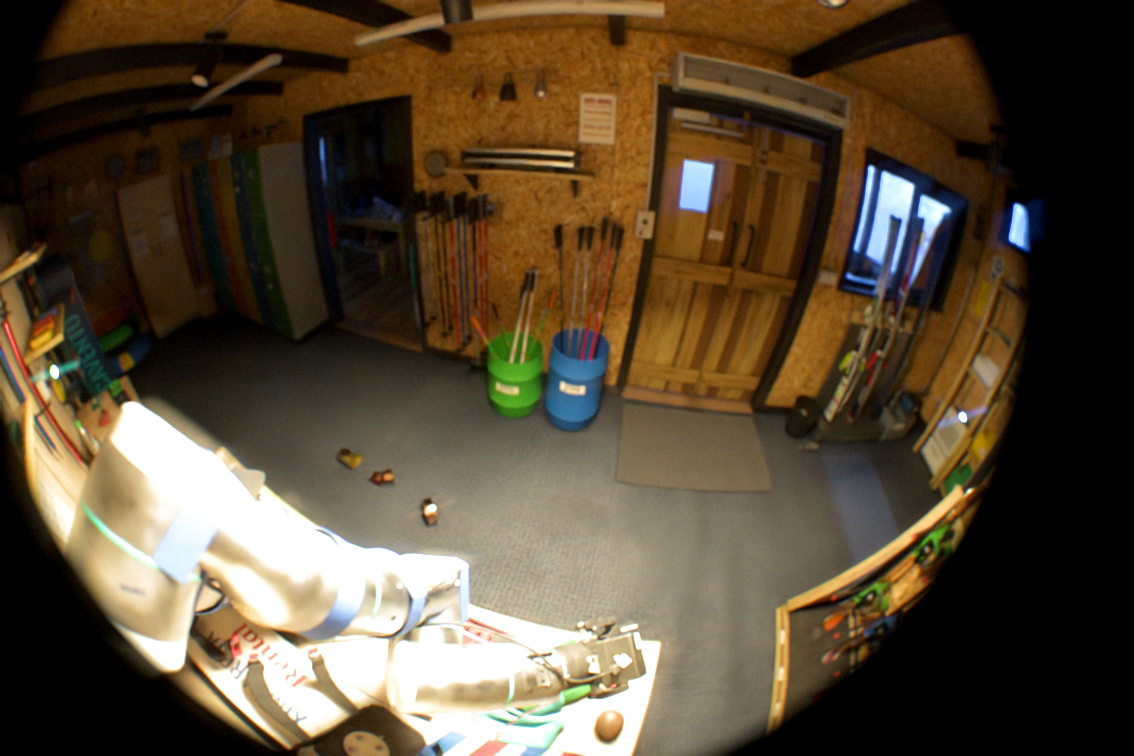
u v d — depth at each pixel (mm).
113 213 1966
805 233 1657
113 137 1731
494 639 270
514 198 2159
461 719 252
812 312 1699
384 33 1327
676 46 1477
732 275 1952
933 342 1217
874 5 384
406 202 2091
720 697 402
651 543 1315
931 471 820
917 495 757
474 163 2156
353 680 298
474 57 1877
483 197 2085
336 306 3262
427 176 2301
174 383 2049
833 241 1497
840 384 1623
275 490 1467
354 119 5788
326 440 1922
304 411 2131
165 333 2566
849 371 1535
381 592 204
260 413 2022
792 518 1193
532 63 1790
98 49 435
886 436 1355
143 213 2161
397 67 2052
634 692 289
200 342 2700
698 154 1754
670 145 1796
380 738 153
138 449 95
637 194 1892
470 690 158
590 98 1767
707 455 1801
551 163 1809
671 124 1764
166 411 1731
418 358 2852
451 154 2183
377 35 1341
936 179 925
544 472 1823
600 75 1697
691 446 1895
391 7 1280
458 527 1460
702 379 2265
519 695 165
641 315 2281
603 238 1989
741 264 1889
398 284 4253
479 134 2070
